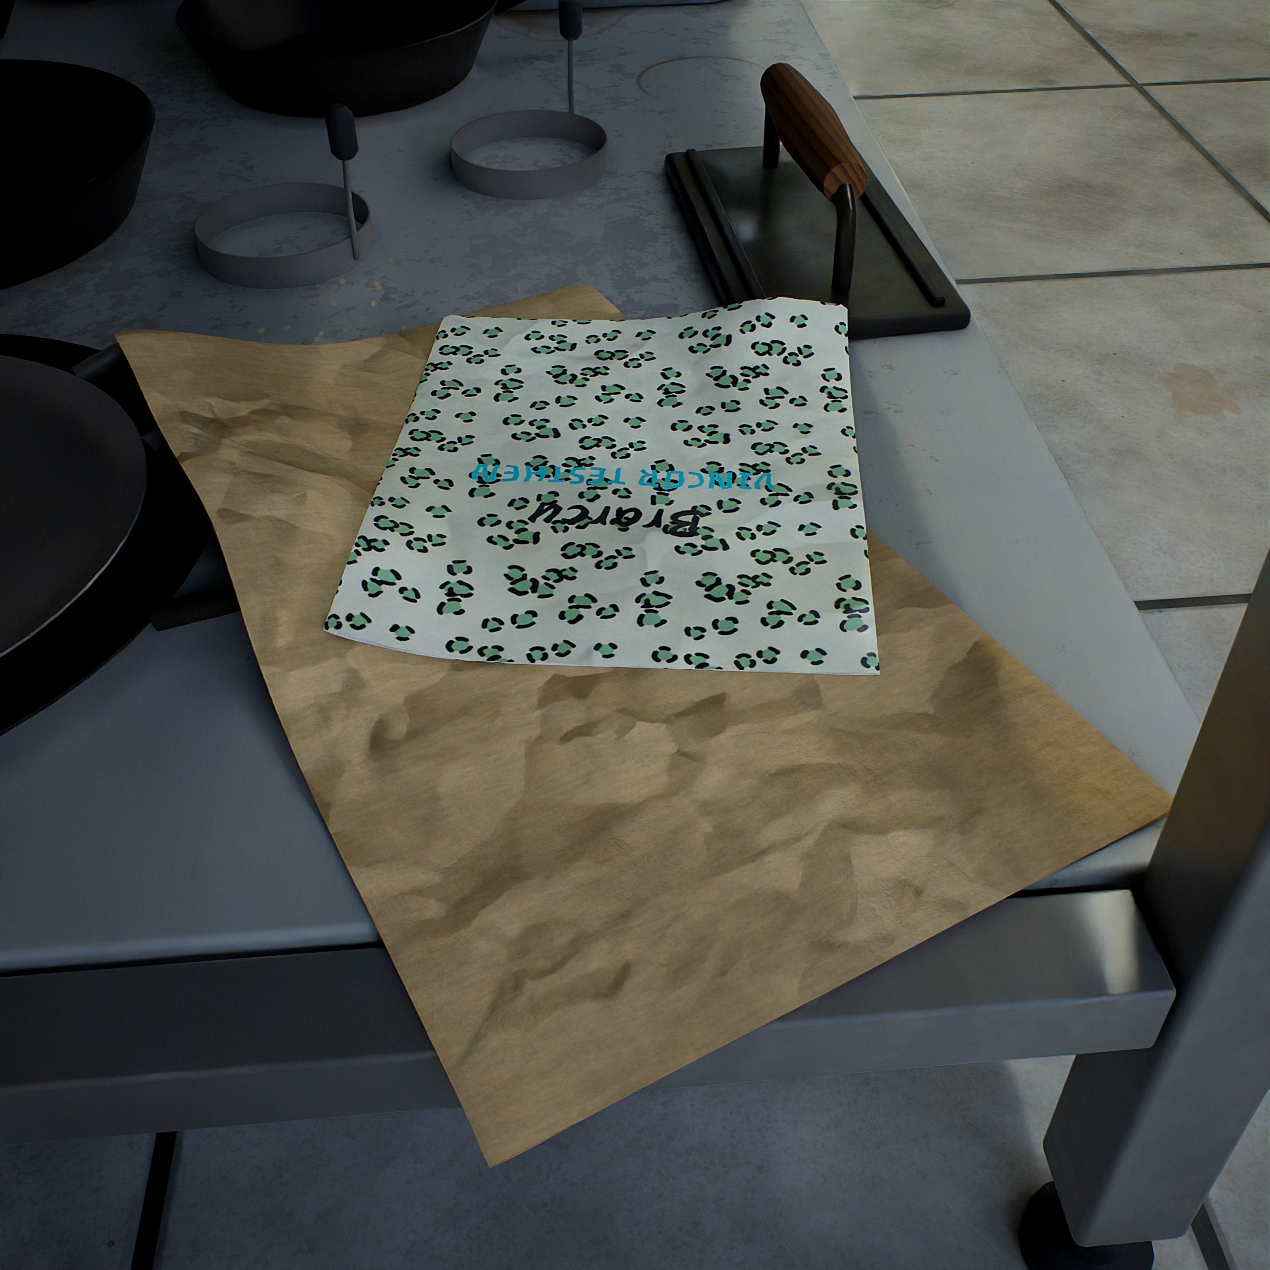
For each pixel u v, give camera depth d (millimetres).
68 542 496
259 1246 509
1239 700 320
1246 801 319
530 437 550
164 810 408
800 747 422
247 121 817
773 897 379
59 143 778
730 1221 514
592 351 601
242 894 384
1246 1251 502
